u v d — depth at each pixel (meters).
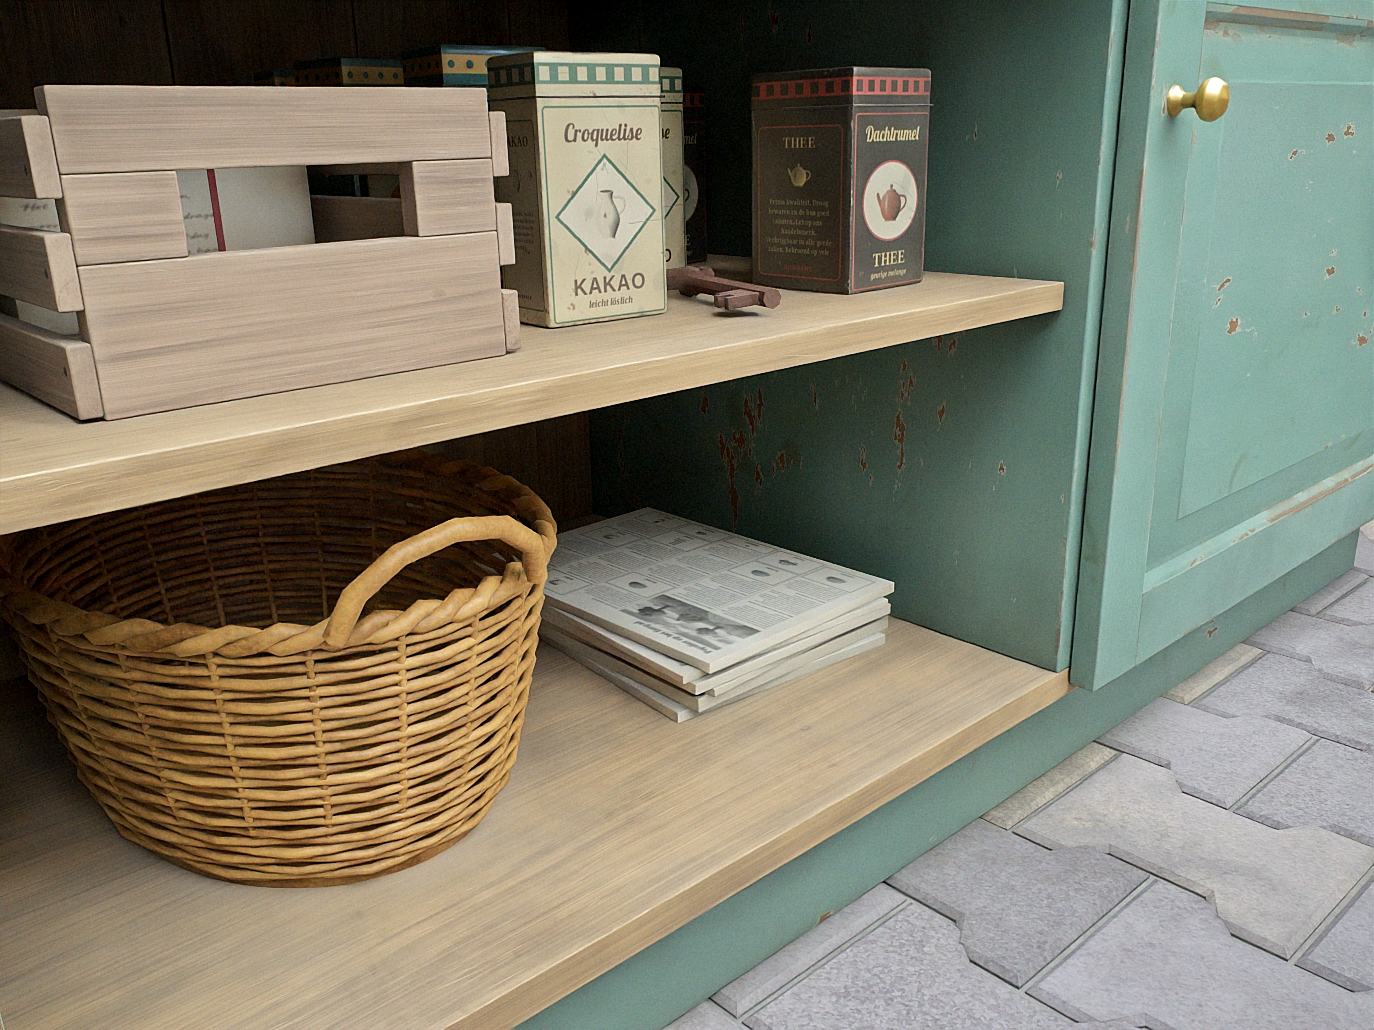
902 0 0.806
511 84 0.605
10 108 0.796
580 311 0.636
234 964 0.565
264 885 0.622
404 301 0.514
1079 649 0.838
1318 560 1.244
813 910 0.747
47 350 0.447
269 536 0.866
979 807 0.863
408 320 0.518
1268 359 0.918
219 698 0.546
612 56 0.611
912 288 0.752
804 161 0.727
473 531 0.531
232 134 0.450
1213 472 0.895
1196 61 0.736
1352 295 1.008
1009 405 0.817
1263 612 1.168
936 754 0.752
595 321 0.644
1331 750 0.951
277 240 0.635
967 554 0.875
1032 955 0.723
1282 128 0.843
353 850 0.607
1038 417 0.802
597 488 1.209
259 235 0.627
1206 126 0.774
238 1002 0.540
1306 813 0.865
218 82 0.882
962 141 0.797
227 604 0.978
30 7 0.791
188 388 0.460
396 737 0.575
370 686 0.551
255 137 0.456
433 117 0.504
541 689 0.838
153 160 0.433
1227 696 1.044
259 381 0.478
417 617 0.545
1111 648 0.841
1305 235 0.913
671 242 0.789
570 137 0.607
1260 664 1.104
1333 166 0.920
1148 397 0.793
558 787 0.711
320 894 0.616
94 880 0.633
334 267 0.489
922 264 0.771
